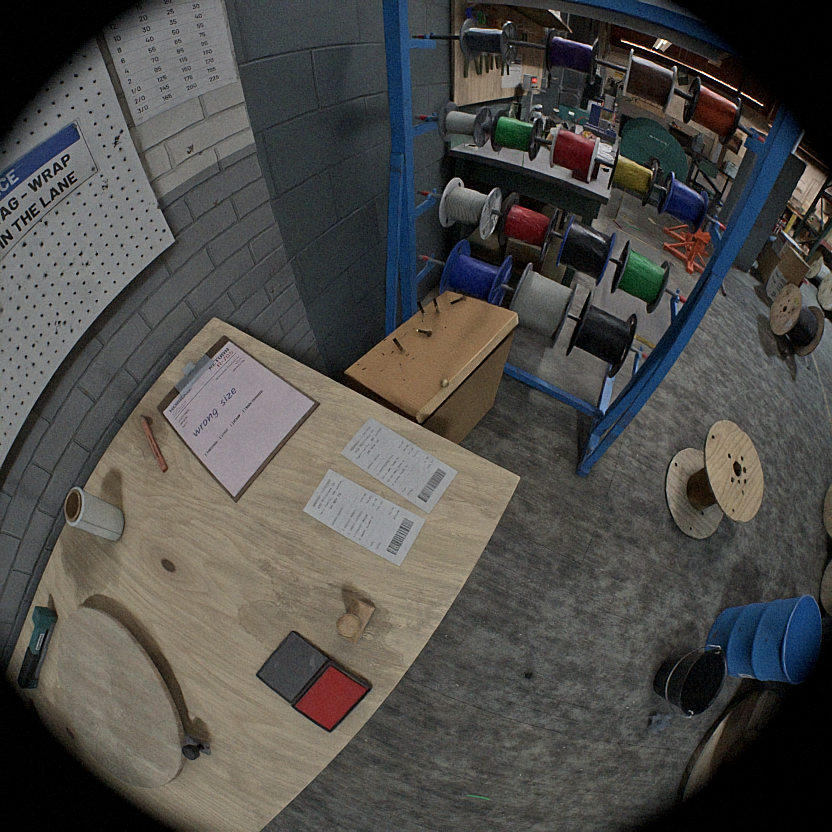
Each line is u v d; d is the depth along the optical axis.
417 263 1.638
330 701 0.338
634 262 0.884
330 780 0.705
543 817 0.514
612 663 0.926
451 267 1.360
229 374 0.634
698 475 1.195
